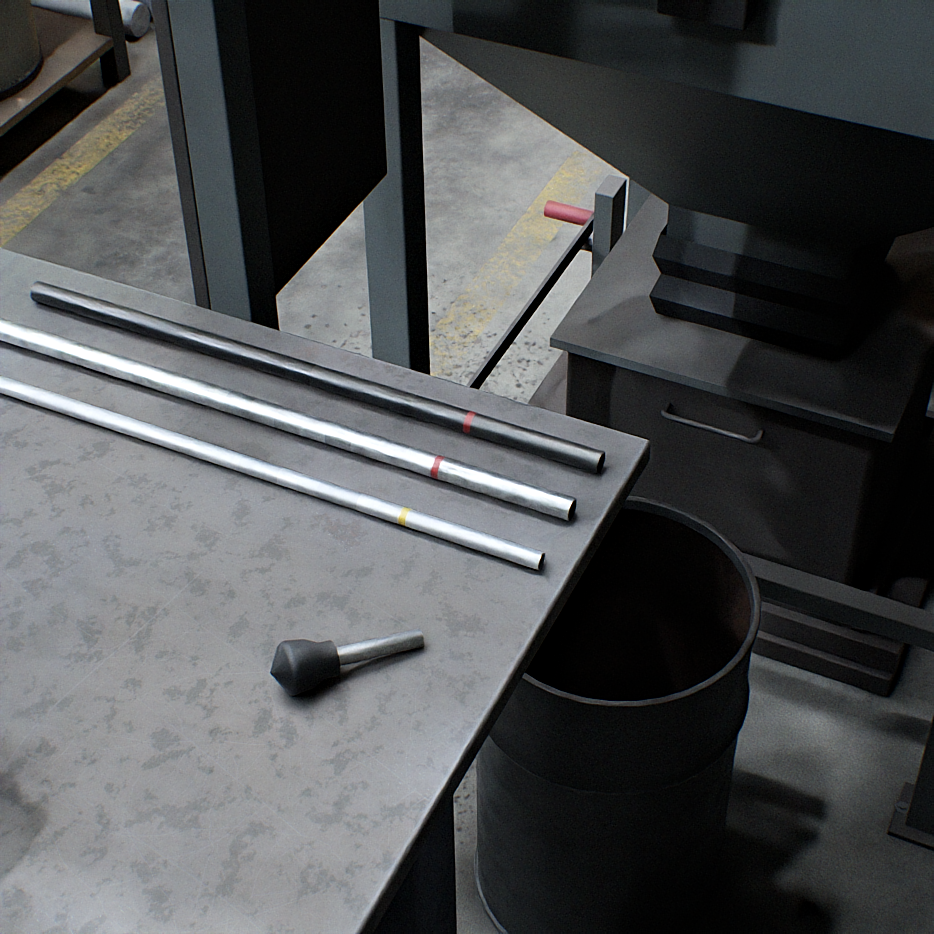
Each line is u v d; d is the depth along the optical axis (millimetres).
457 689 1020
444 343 2754
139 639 1052
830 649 2211
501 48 1649
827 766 2128
